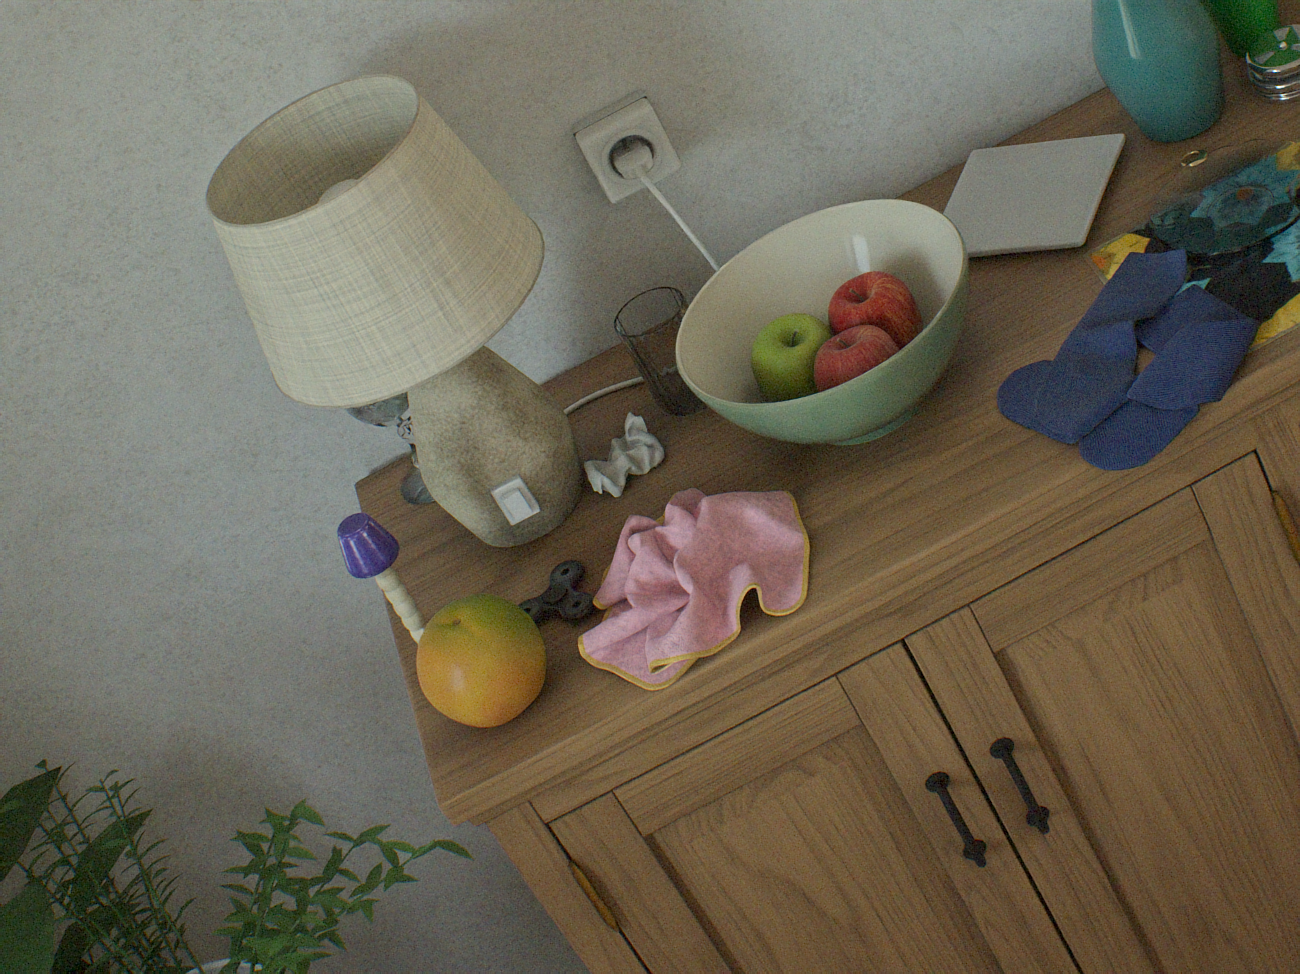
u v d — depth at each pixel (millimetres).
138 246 2353
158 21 2265
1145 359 2163
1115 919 2346
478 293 2131
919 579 2099
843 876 2244
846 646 2130
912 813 2238
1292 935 2418
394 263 2094
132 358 2400
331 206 2069
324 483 2508
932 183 2494
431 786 2698
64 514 2454
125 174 2320
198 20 2274
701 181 2464
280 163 2251
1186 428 2098
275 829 2051
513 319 2479
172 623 2536
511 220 2183
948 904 2294
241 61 2300
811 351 2223
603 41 2377
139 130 2305
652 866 2184
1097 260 2293
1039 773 2243
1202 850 2337
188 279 2380
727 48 2410
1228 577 2208
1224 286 2193
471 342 2130
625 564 2180
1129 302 2222
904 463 2185
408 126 2249
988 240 2372
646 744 2125
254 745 2622
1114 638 2199
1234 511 2168
